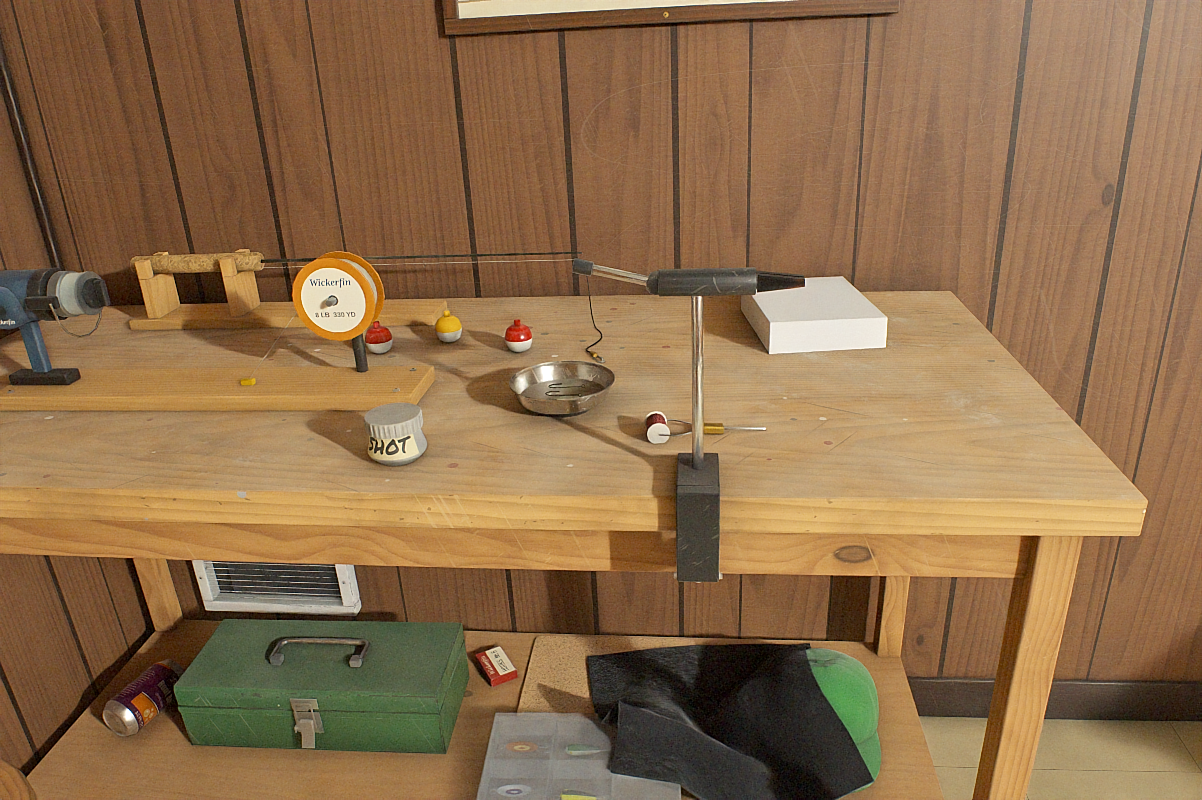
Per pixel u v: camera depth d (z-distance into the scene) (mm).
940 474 727
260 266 1208
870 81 1138
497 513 741
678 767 1146
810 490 713
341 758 1252
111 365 1096
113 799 1193
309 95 1225
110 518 790
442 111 1215
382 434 773
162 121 1263
